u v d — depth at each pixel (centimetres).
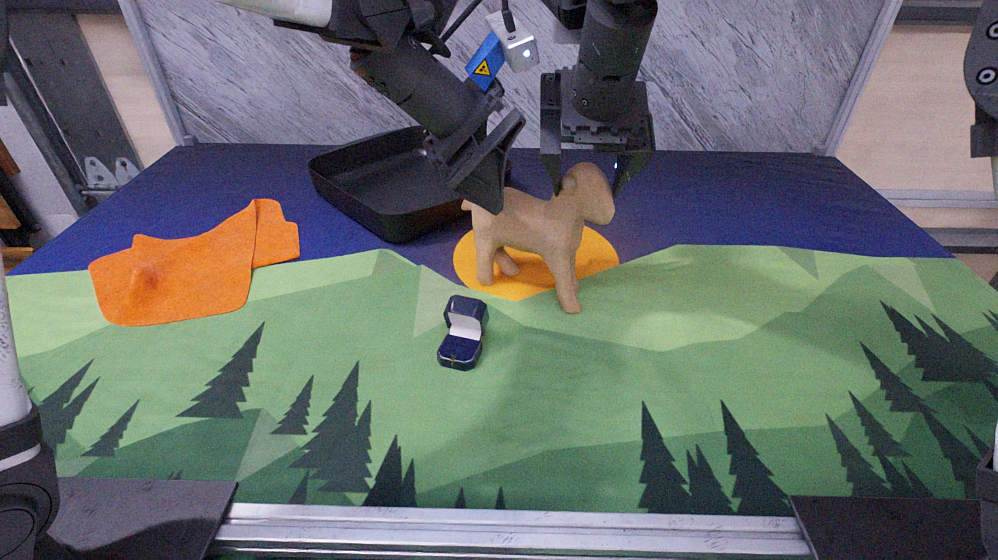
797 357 59.5
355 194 89.5
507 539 39.5
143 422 51.5
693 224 83.2
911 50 105.9
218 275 70.0
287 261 74.0
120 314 63.1
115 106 116.4
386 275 71.5
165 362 58.1
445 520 40.7
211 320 63.8
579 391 55.2
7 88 109.2
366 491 45.8
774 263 74.6
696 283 70.6
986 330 63.4
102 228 80.8
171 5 92.2
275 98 102.2
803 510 41.0
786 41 93.6
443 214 78.7
